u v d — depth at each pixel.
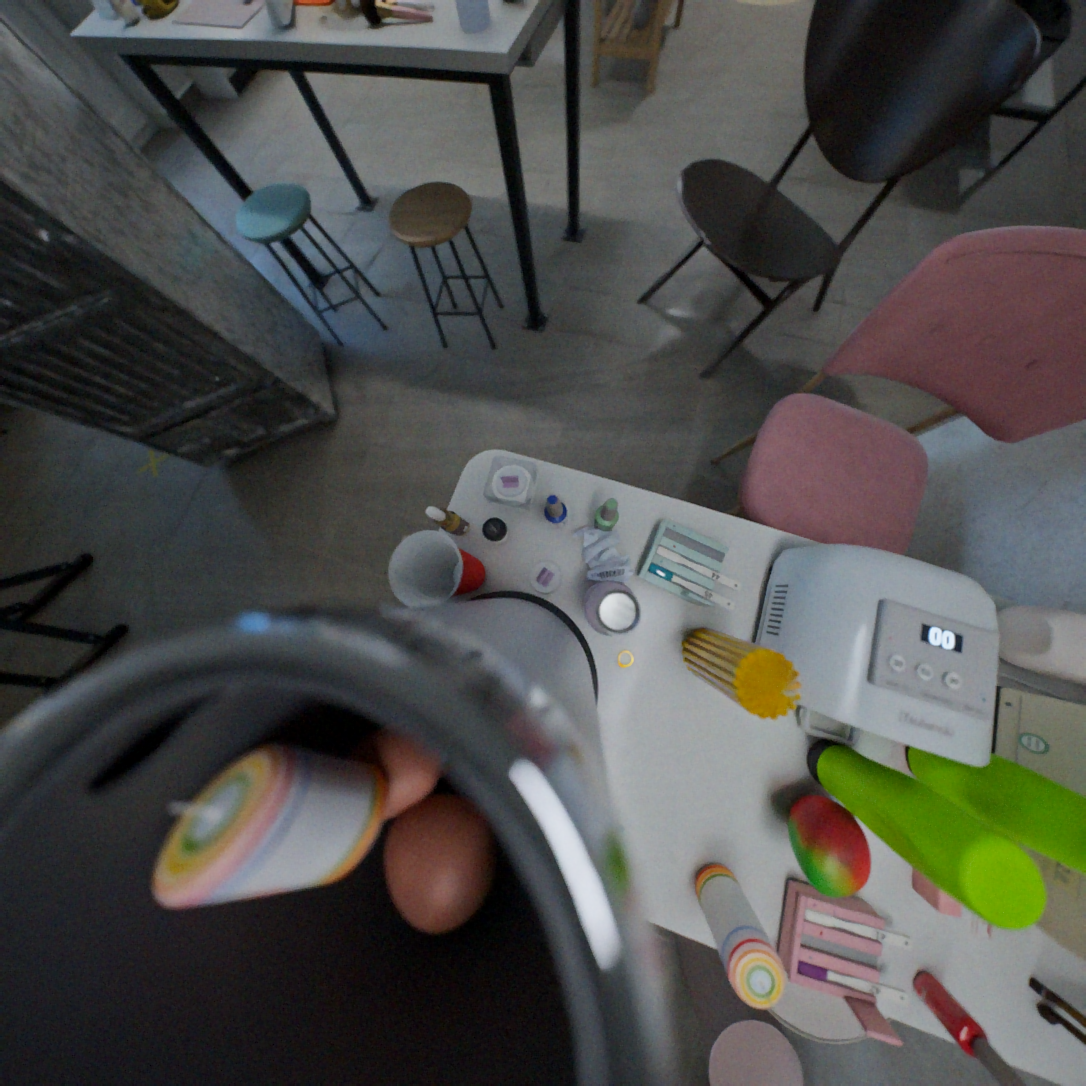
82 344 0.734
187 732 0.099
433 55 0.611
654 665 0.332
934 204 1.360
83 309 0.678
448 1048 0.106
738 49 1.677
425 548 0.290
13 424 1.447
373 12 0.615
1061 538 0.502
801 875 0.284
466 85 1.755
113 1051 0.083
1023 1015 0.250
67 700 0.069
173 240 0.773
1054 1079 0.240
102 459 1.360
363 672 0.067
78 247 0.591
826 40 0.762
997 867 0.171
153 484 1.313
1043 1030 0.247
